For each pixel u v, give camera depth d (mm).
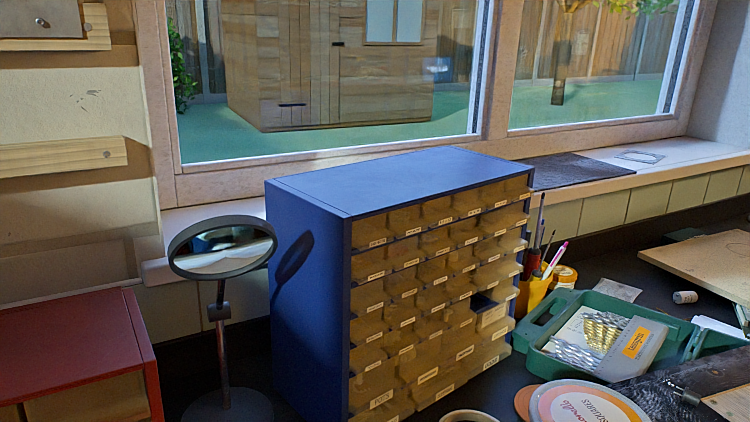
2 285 591
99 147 572
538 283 858
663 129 1417
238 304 739
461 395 708
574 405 550
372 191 579
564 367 719
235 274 527
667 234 1205
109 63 574
